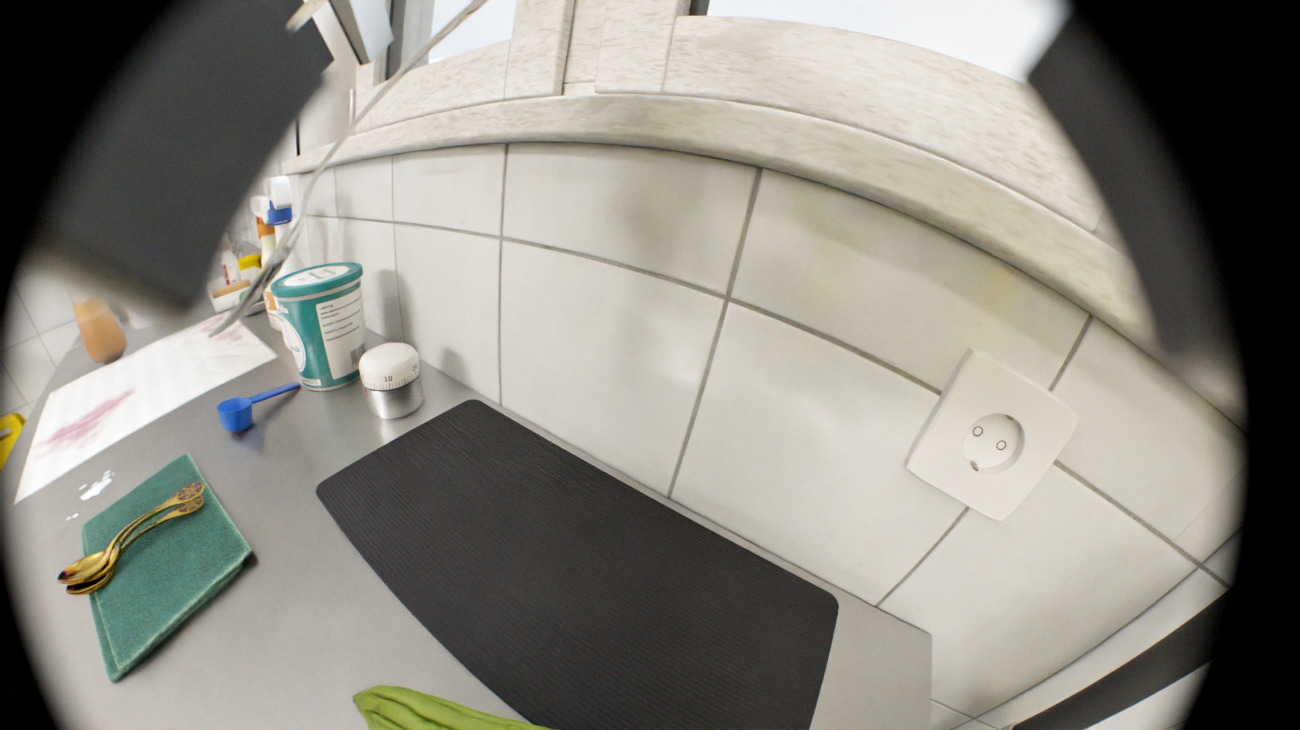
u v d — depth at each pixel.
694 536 0.285
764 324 0.215
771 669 0.204
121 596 0.121
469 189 0.283
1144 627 0.111
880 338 0.179
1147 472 0.098
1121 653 0.125
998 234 0.102
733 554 0.275
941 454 0.174
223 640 0.145
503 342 0.348
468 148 0.262
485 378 0.389
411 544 0.237
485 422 0.357
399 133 0.255
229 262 0.587
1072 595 0.148
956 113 0.150
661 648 0.210
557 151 0.227
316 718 0.136
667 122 0.159
